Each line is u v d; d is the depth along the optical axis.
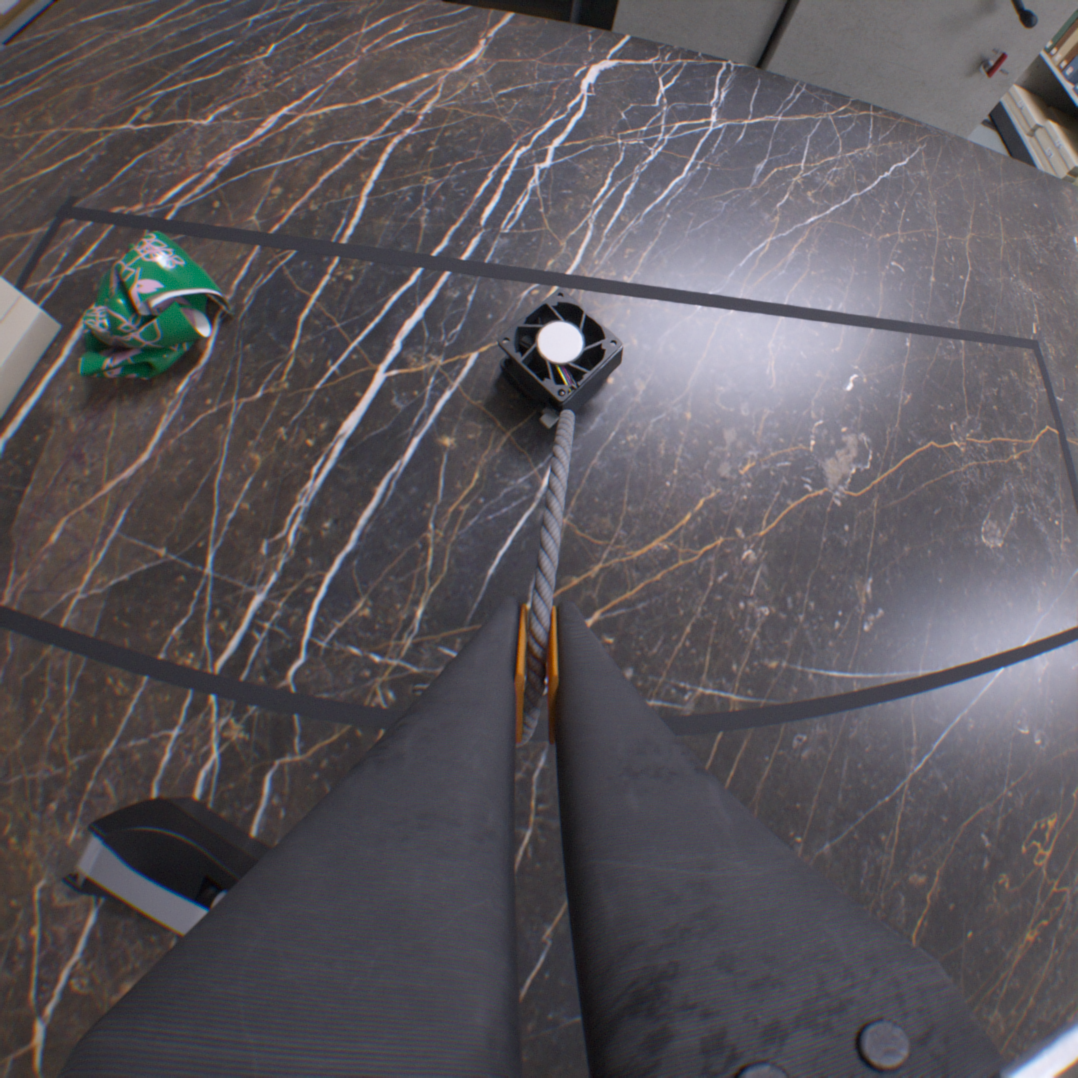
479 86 0.492
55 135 0.263
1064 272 0.714
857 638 0.348
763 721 0.295
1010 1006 0.191
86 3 0.332
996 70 1.145
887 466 0.436
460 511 0.301
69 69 0.293
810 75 1.197
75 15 0.318
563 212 0.450
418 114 0.446
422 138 0.434
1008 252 0.677
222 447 0.250
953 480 0.452
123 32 0.342
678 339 0.428
